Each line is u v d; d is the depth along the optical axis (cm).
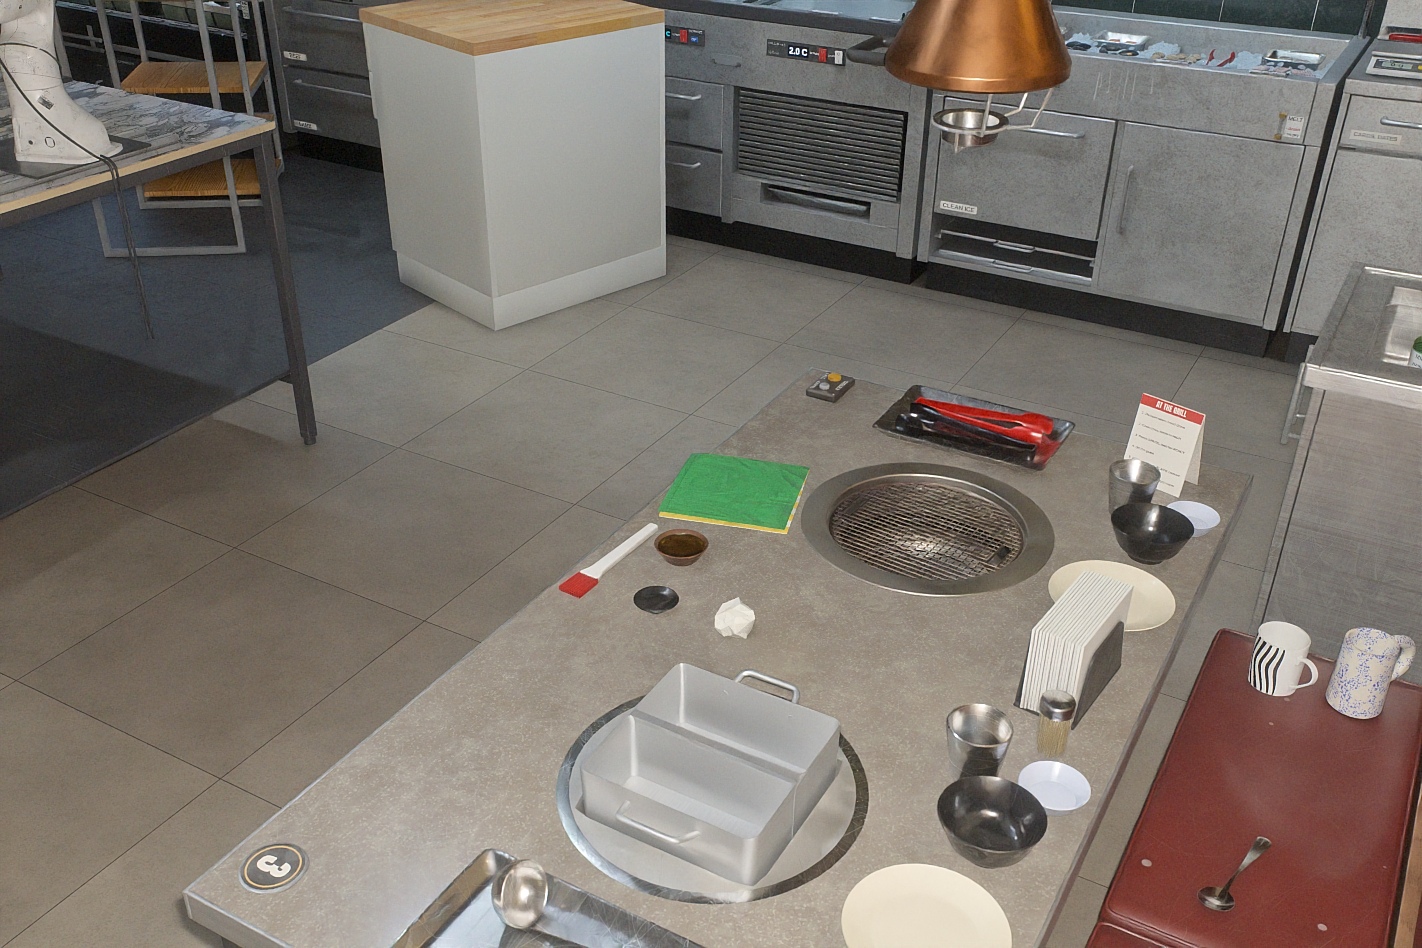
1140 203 429.0
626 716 157.7
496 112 418.0
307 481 362.6
